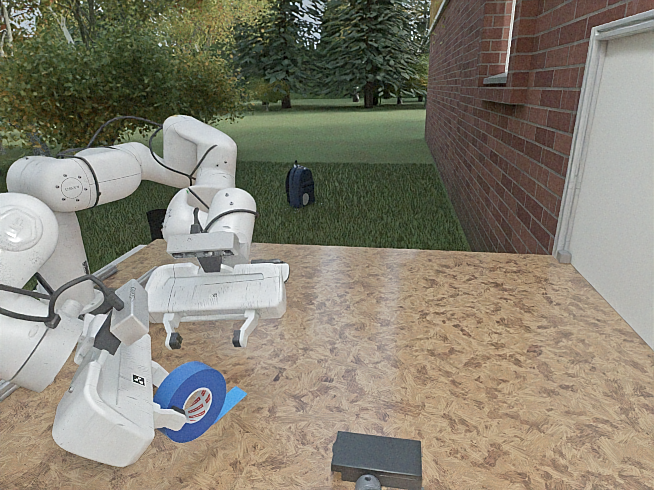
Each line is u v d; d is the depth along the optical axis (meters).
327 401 0.654
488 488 0.507
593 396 0.653
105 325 0.423
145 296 0.461
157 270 0.612
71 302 0.436
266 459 0.552
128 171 0.831
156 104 5.696
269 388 0.684
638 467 0.529
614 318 0.869
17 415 0.632
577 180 1.090
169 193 5.239
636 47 0.853
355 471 0.511
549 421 0.606
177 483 0.520
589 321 0.859
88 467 0.543
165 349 0.791
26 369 0.376
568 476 0.519
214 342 0.811
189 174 0.994
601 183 0.983
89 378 0.376
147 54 5.909
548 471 0.527
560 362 0.735
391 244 3.426
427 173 6.048
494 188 2.621
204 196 0.819
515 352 0.765
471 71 3.689
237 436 0.590
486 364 0.733
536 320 0.867
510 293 0.981
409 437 0.583
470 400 0.650
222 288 0.589
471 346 0.785
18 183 0.754
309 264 1.161
